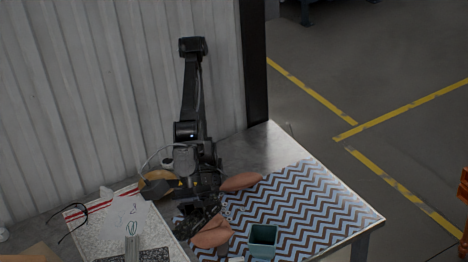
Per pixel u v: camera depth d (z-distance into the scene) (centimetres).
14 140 178.8
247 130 224.6
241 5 194.7
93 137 193.6
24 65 167.6
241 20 198.7
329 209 184.7
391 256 278.6
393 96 392.8
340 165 337.7
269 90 412.4
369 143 352.5
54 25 165.2
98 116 190.2
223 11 194.0
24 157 183.9
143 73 190.0
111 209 193.0
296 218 182.7
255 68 212.4
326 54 449.0
